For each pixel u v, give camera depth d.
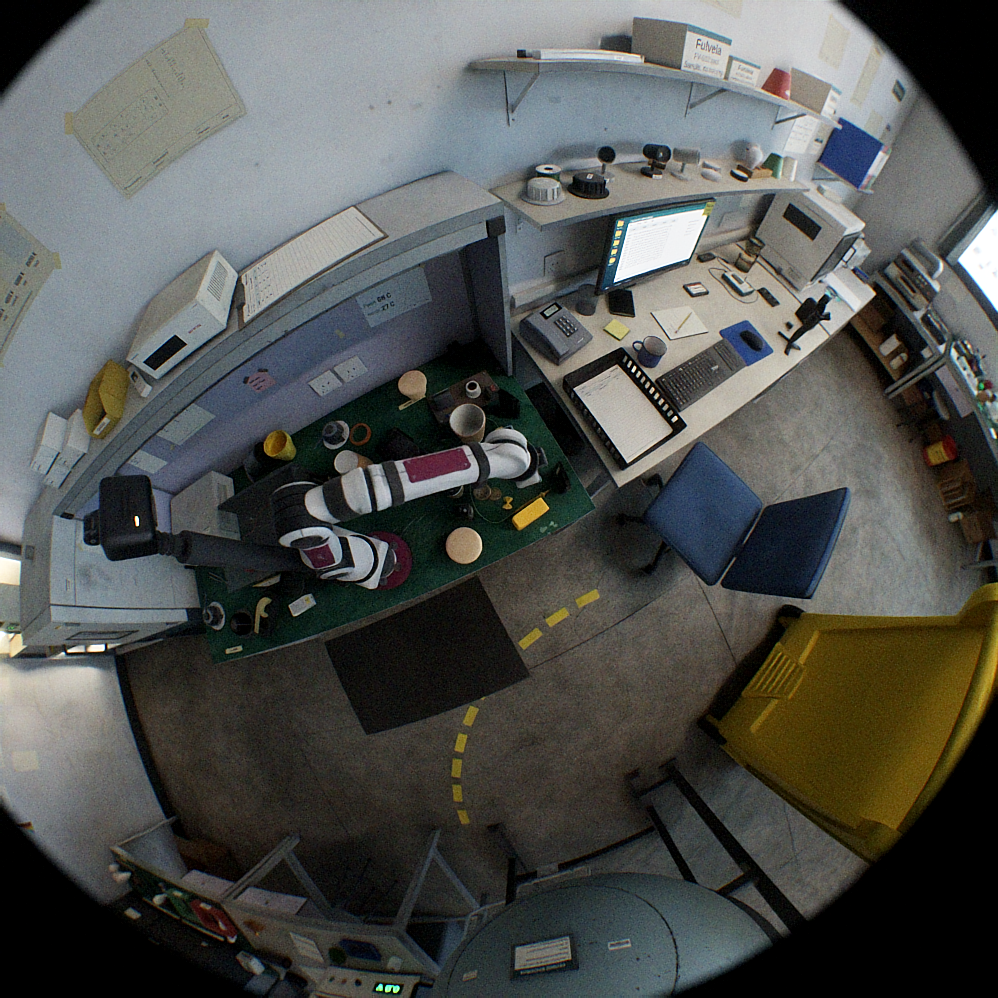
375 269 0.498
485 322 0.949
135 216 0.317
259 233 0.514
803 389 1.515
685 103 0.472
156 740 1.248
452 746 1.193
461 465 0.377
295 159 0.417
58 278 0.276
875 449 1.214
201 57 0.160
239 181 0.396
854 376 1.437
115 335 0.469
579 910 0.236
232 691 1.410
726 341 0.929
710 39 0.195
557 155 0.606
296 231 0.556
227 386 0.758
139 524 0.233
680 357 0.958
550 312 1.027
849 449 1.285
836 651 0.595
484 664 1.341
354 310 0.774
